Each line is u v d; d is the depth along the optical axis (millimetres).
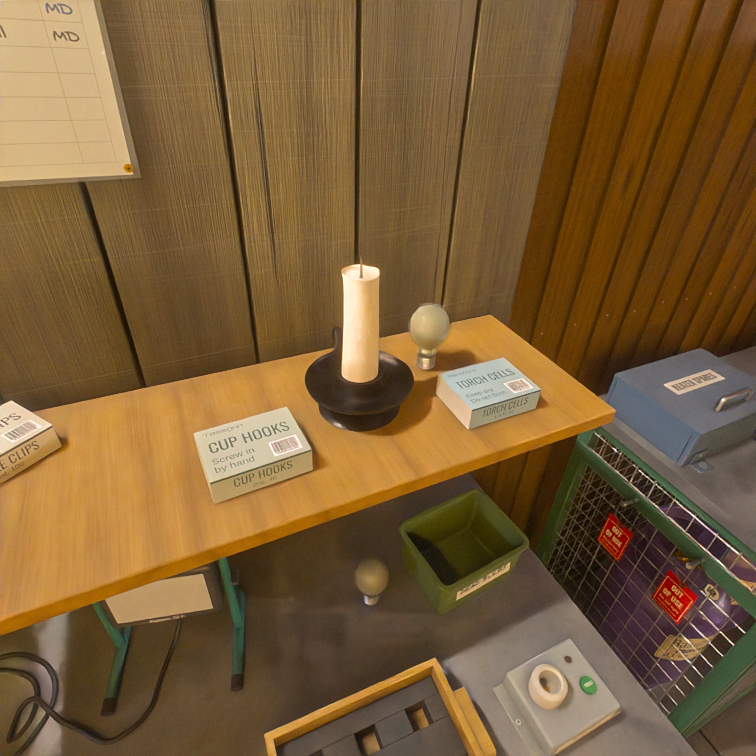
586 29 777
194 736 647
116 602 637
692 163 1046
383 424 592
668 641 1279
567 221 979
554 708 653
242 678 699
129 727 653
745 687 1432
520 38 601
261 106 521
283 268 632
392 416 604
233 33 477
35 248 503
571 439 1479
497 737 659
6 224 481
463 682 713
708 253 1254
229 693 690
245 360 682
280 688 698
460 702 643
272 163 557
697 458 1038
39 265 512
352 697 637
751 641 964
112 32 439
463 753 614
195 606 675
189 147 513
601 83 839
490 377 628
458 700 645
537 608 809
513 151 684
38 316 538
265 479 503
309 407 616
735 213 1218
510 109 648
